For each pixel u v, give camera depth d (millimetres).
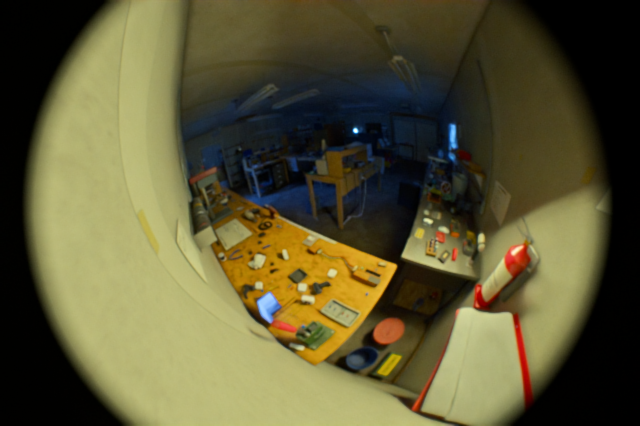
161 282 54
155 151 135
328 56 1064
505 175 214
